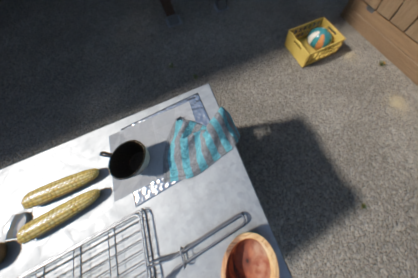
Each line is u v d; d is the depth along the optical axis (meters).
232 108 1.488
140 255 0.507
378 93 1.581
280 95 1.556
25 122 1.401
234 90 1.575
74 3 2.149
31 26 1.941
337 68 1.714
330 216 1.125
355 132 1.400
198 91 0.777
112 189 0.587
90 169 0.588
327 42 1.661
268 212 1.131
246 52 1.799
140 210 0.556
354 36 1.936
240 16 2.074
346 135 1.387
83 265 0.495
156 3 2.172
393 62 1.741
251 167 1.262
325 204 1.157
